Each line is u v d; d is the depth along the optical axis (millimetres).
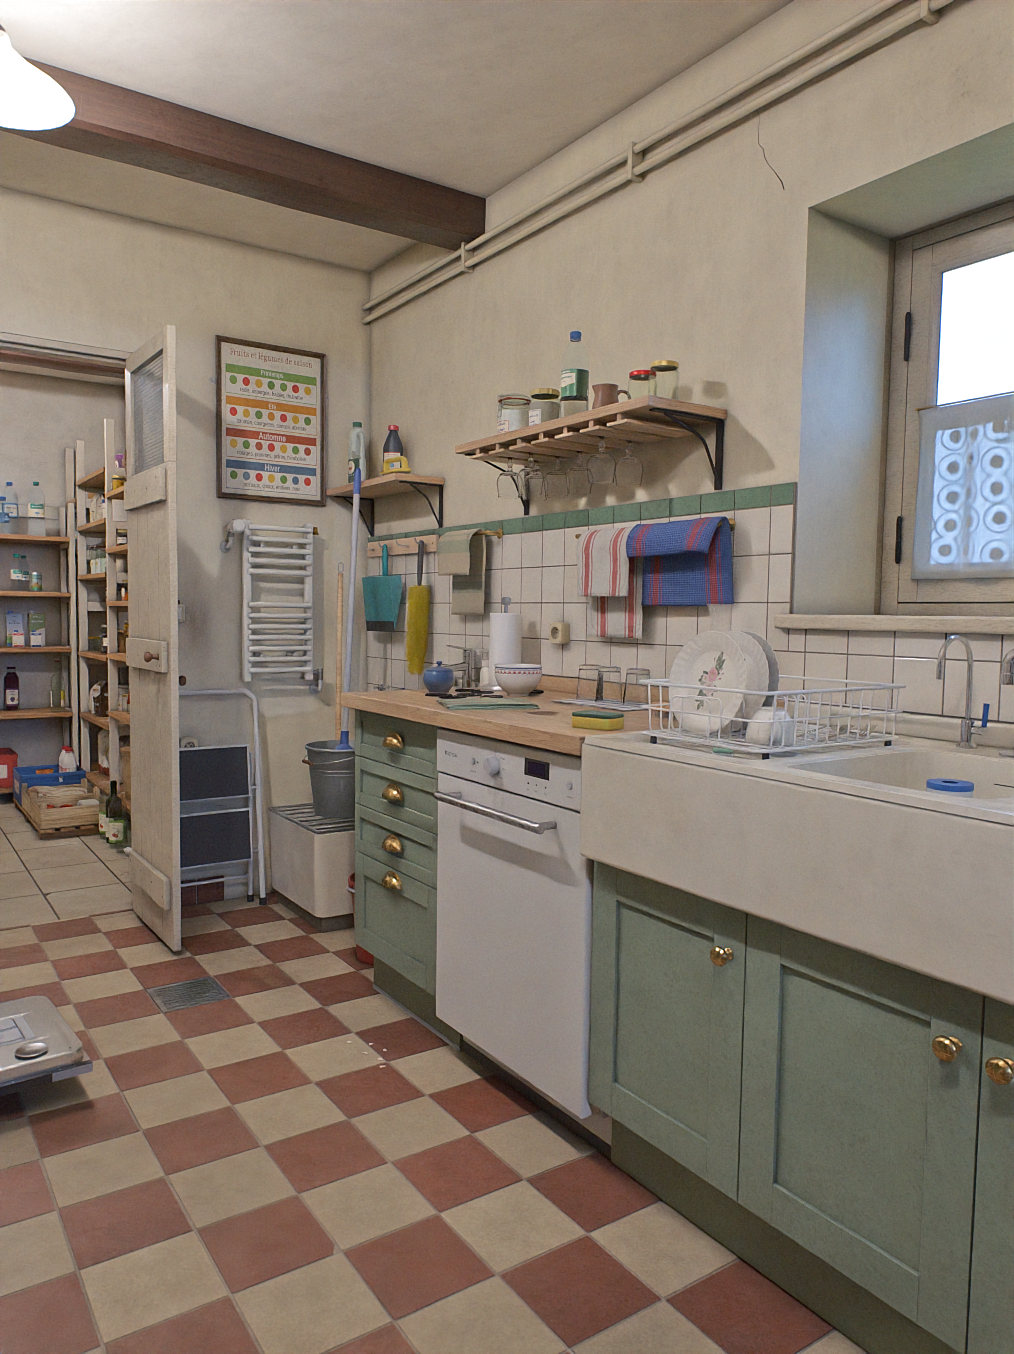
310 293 3775
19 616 5623
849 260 2220
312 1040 2531
